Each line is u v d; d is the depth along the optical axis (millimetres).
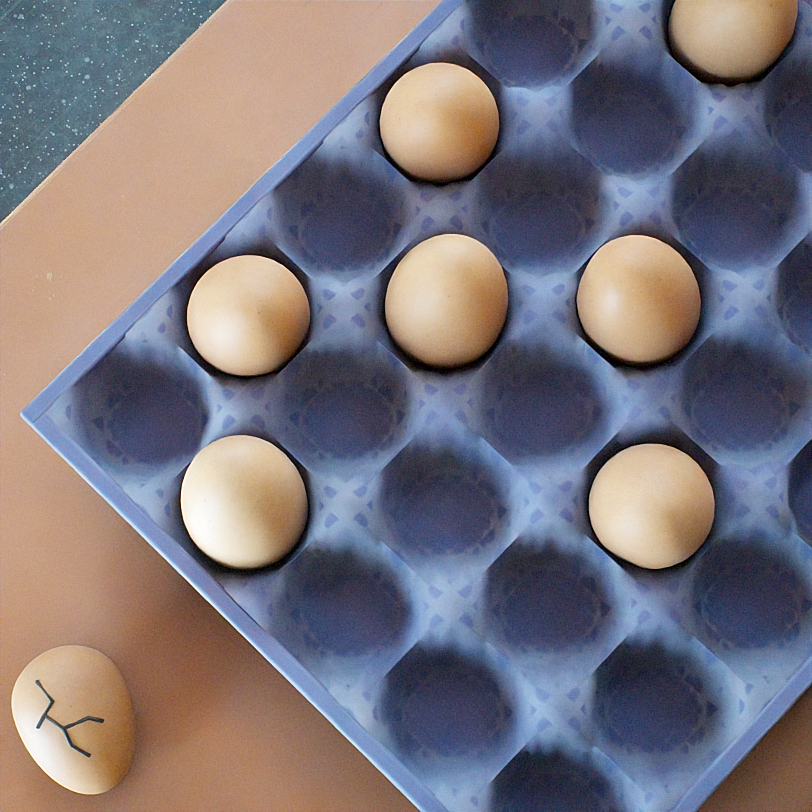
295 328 596
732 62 622
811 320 637
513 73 657
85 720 636
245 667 678
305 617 614
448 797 578
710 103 626
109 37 1758
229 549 586
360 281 618
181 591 685
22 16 1764
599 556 600
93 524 691
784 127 650
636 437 607
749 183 643
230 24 733
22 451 697
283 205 629
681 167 624
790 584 613
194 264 617
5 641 682
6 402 701
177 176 720
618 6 633
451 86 600
